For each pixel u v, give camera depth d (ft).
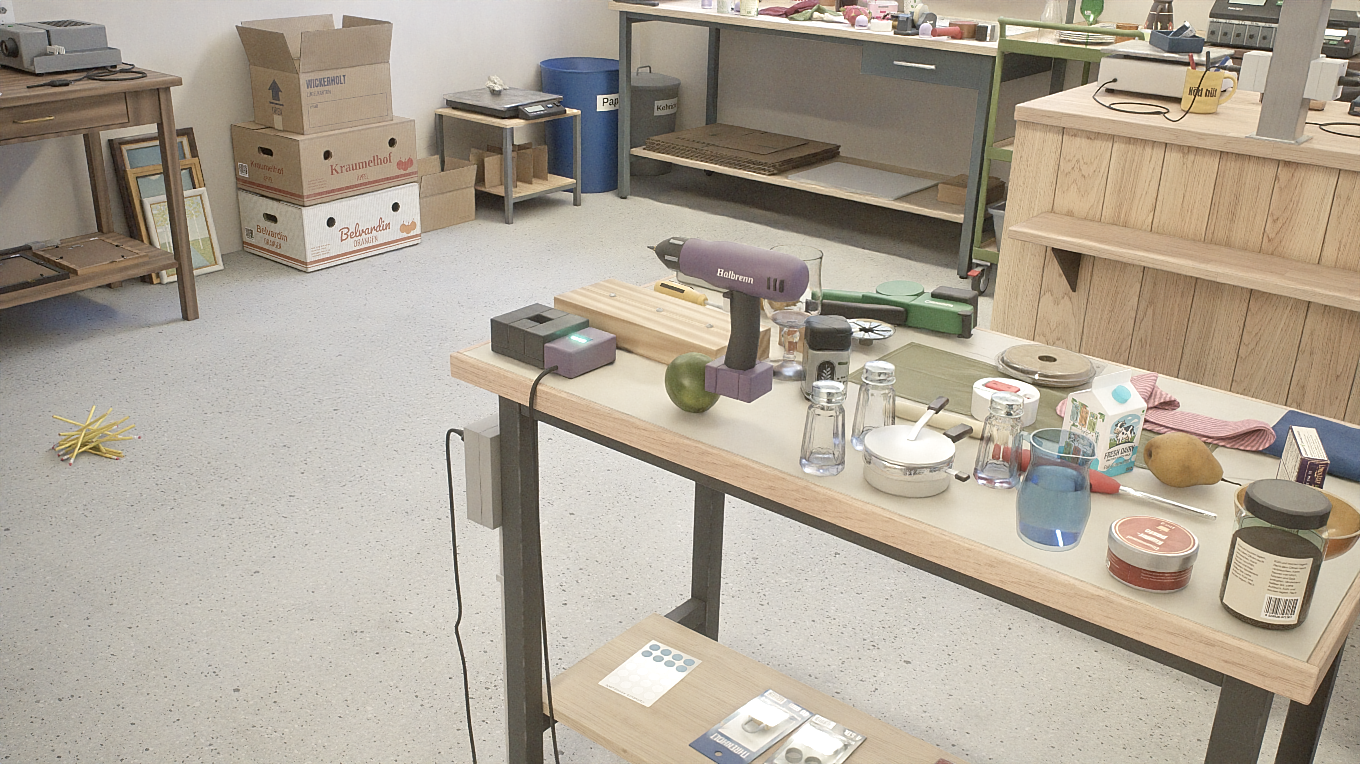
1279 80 8.421
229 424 10.965
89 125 11.947
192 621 8.162
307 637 8.031
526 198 17.284
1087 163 9.420
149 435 10.717
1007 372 5.455
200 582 8.597
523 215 17.602
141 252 13.131
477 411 11.362
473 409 11.401
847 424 4.970
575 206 18.132
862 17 15.278
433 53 17.311
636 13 17.454
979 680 7.797
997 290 10.187
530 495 5.854
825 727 6.229
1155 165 9.107
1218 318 9.132
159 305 13.754
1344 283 8.201
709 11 16.751
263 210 15.093
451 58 17.584
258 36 14.339
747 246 4.645
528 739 6.344
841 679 7.769
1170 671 7.940
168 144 12.611
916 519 4.263
